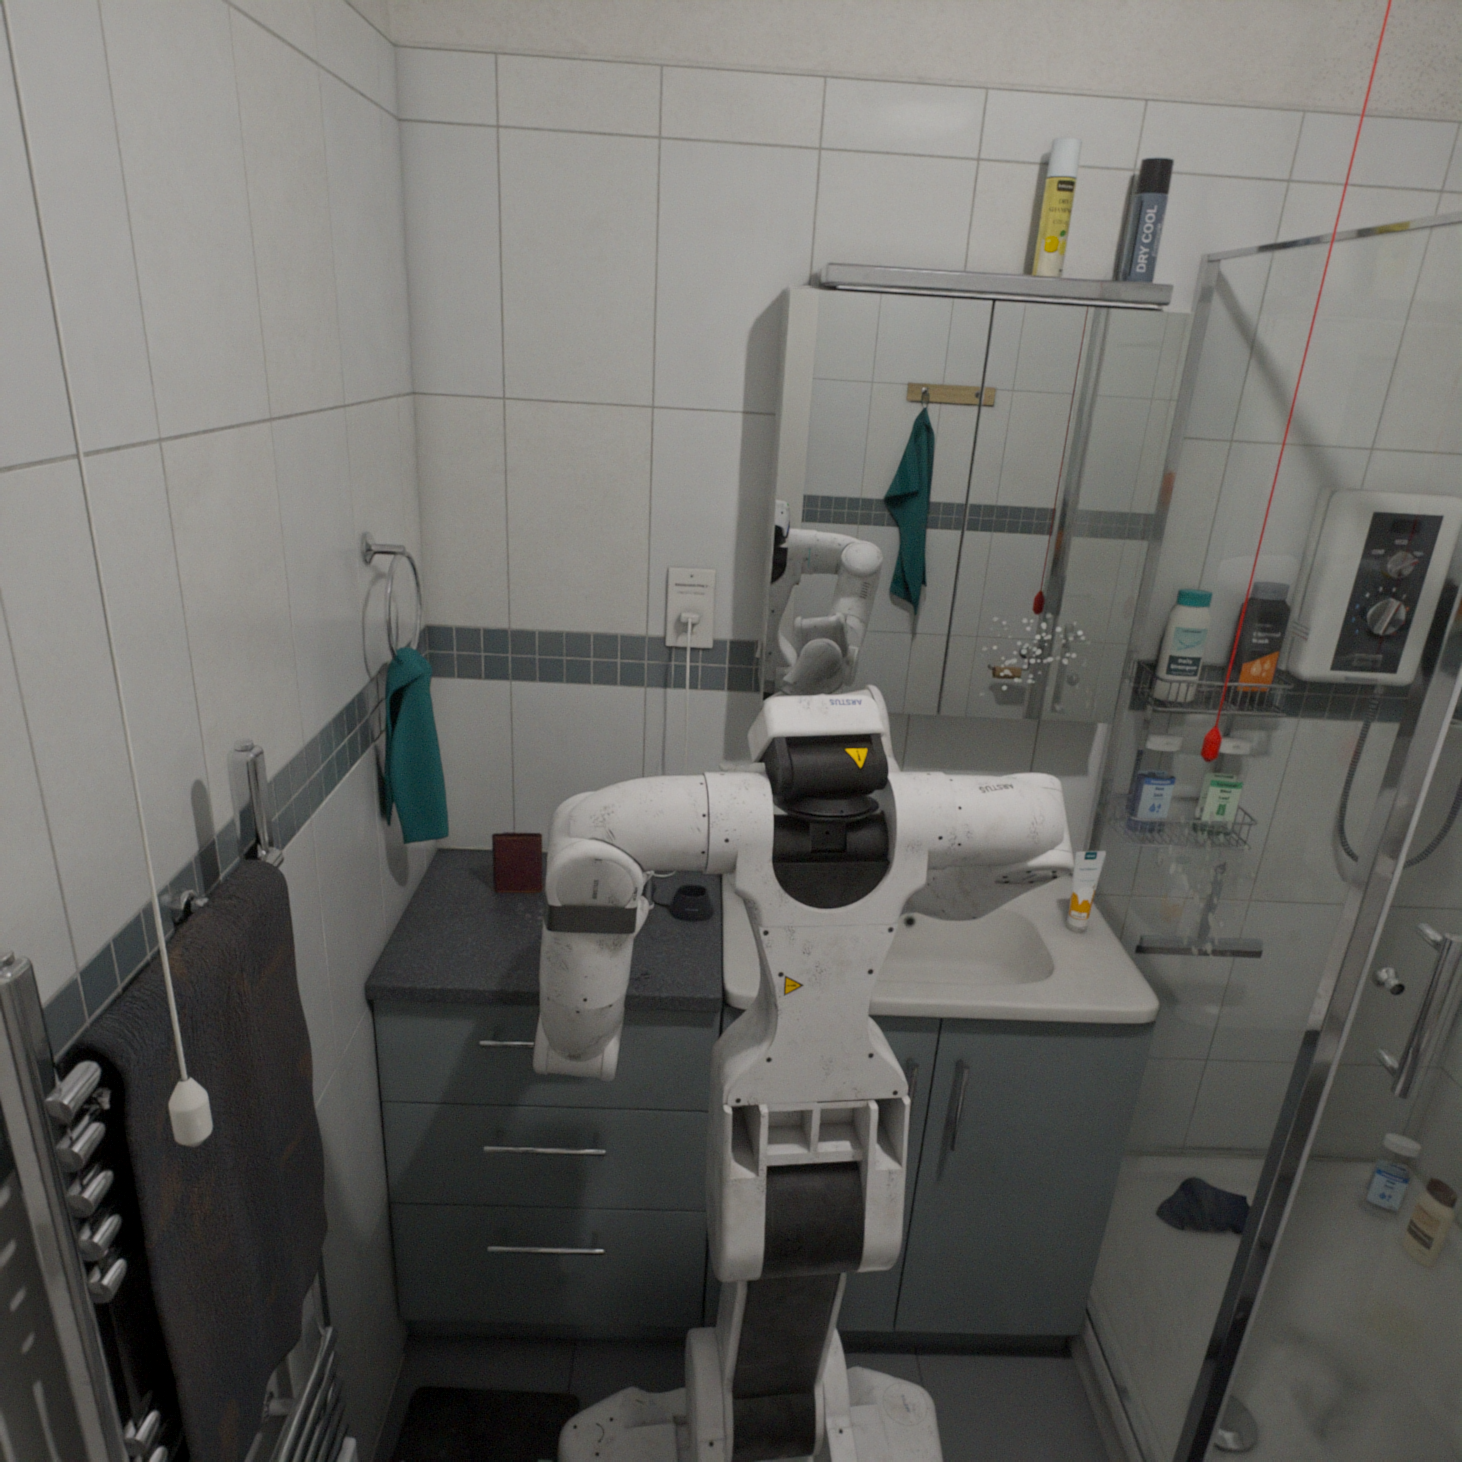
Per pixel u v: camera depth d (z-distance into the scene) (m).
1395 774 1.150
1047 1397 1.925
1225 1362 1.467
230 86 1.036
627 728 1.945
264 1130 0.972
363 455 1.486
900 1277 1.875
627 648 1.888
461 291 1.666
